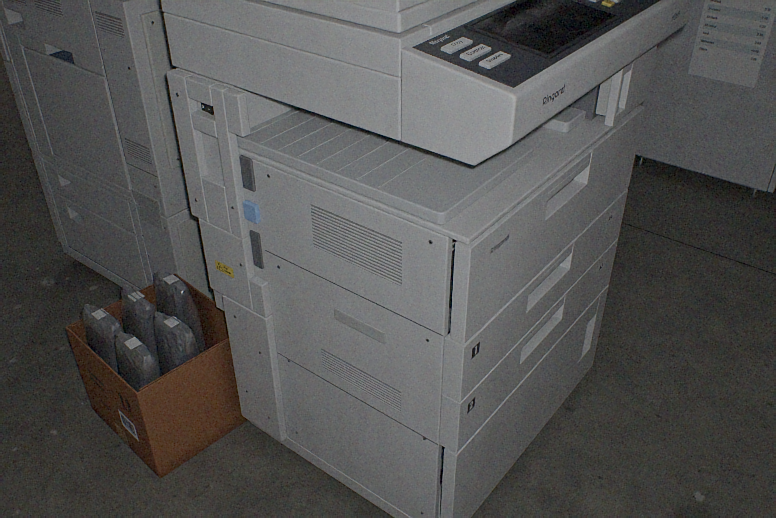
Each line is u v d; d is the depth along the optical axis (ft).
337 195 3.664
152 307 5.163
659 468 5.194
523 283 3.935
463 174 3.609
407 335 3.822
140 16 4.909
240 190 4.112
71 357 6.169
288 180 3.851
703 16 7.659
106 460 5.274
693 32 7.793
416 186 3.513
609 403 5.710
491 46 3.106
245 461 5.261
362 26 3.127
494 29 3.233
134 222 6.070
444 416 3.939
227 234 4.343
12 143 9.526
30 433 5.485
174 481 5.120
